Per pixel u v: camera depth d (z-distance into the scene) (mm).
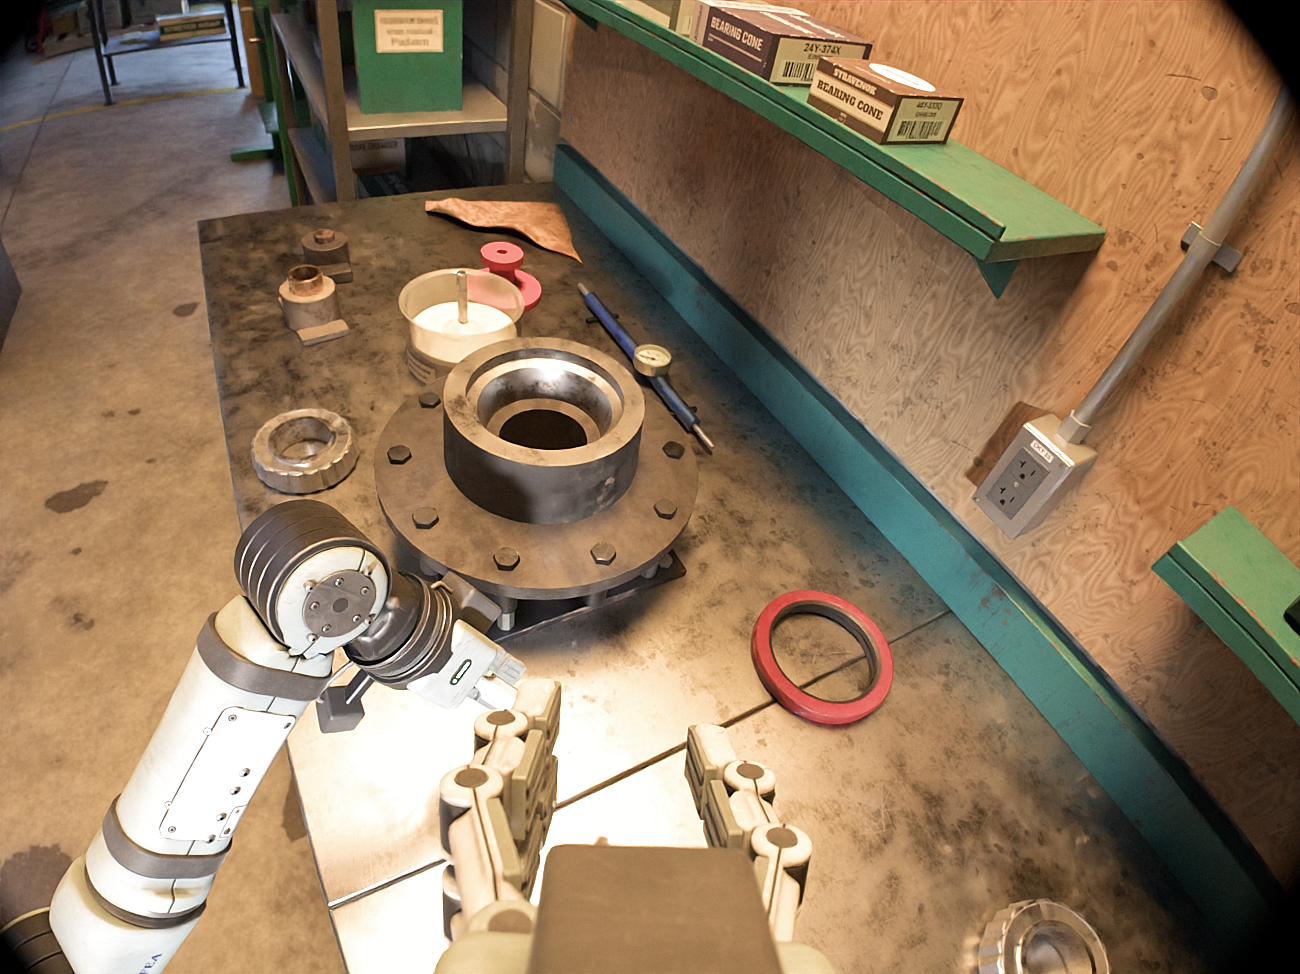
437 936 492
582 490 609
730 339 1037
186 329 2303
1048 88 535
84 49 4507
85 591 1565
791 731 656
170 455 1904
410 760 582
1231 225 430
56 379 2041
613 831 568
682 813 587
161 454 1901
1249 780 519
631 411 641
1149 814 610
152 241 2668
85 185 2948
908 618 774
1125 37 463
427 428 693
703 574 773
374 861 521
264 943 1150
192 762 317
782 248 893
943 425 743
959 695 712
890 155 515
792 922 139
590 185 1300
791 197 852
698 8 681
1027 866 591
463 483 626
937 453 760
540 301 1109
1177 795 580
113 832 313
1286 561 458
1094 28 482
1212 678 539
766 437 957
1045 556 669
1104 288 547
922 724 682
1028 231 485
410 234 1199
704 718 653
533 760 167
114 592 1579
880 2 651
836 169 774
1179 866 586
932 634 763
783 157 844
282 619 318
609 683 663
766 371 980
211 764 321
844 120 587
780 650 719
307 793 548
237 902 1188
